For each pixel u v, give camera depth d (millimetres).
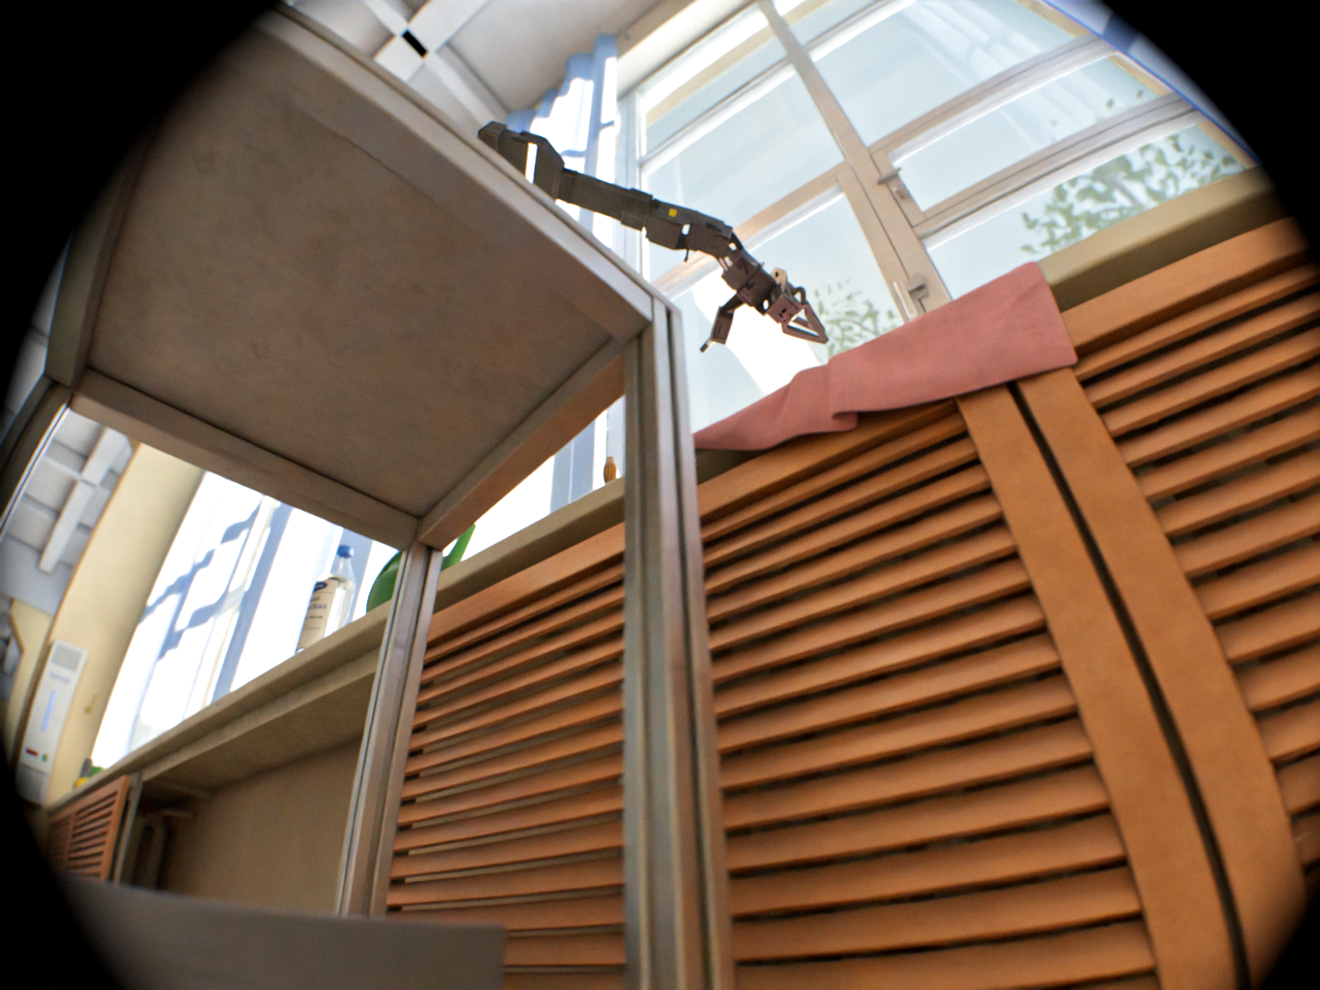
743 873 733
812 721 505
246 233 457
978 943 488
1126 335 492
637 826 321
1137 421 449
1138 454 439
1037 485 474
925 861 417
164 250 455
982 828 399
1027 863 375
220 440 627
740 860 489
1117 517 427
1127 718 373
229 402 604
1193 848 322
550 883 588
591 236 501
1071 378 493
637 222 830
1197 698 353
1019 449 495
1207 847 344
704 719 354
